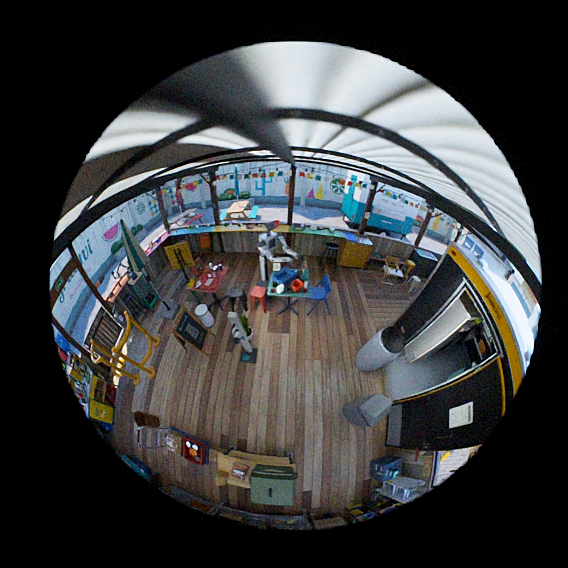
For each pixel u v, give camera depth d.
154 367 1.803
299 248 4.406
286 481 0.528
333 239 4.148
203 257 4.263
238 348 2.466
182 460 0.701
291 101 0.264
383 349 1.670
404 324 2.020
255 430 1.498
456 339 2.142
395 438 1.103
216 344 2.454
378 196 4.696
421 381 1.969
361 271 4.273
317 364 2.381
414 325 1.777
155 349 2.066
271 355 2.447
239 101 0.086
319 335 2.804
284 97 0.223
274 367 2.298
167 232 3.545
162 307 2.806
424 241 7.440
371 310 3.273
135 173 0.617
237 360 2.306
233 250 4.459
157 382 1.622
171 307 2.772
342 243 4.007
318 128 0.561
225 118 0.103
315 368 2.328
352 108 0.247
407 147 0.328
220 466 0.691
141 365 1.461
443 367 2.073
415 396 1.310
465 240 5.163
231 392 1.893
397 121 0.222
